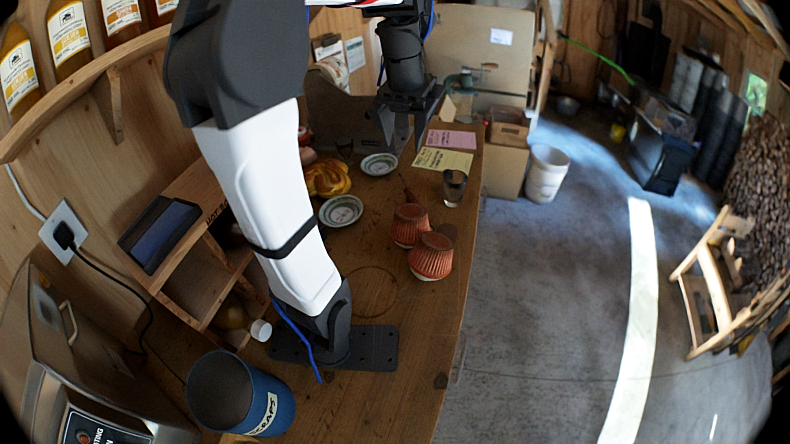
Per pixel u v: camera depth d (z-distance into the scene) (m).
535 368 0.991
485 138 1.649
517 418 0.834
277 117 0.144
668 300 1.015
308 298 0.229
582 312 1.146
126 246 0.243
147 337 0.343
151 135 0.385
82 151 0.233
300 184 0.193
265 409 0.218
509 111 1.856
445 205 0.561
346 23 1.010
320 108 0.691
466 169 0.648
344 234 0.524
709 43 1.298
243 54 0.097
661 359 0.780
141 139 0.363
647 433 0.518
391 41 0.301
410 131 0.805
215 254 0.297
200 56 0.093
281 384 0.291
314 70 0.621
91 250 0.270
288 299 0.240
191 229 0.261
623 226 1.527
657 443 0.437
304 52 0.131
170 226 0.248
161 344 0.337
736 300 0.461
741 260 0.465
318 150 0.773
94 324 0.223
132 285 0.367
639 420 0.599
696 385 0.530
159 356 0.318
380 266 0.461
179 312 0.237
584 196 1.806
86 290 0.250
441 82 1.887
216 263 0.327
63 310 0.143
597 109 3.203
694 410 0.424
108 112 0.238
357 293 0.424
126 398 0.137
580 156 2.229
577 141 2.450
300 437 0.253
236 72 0.097
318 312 0.241
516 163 1.615
